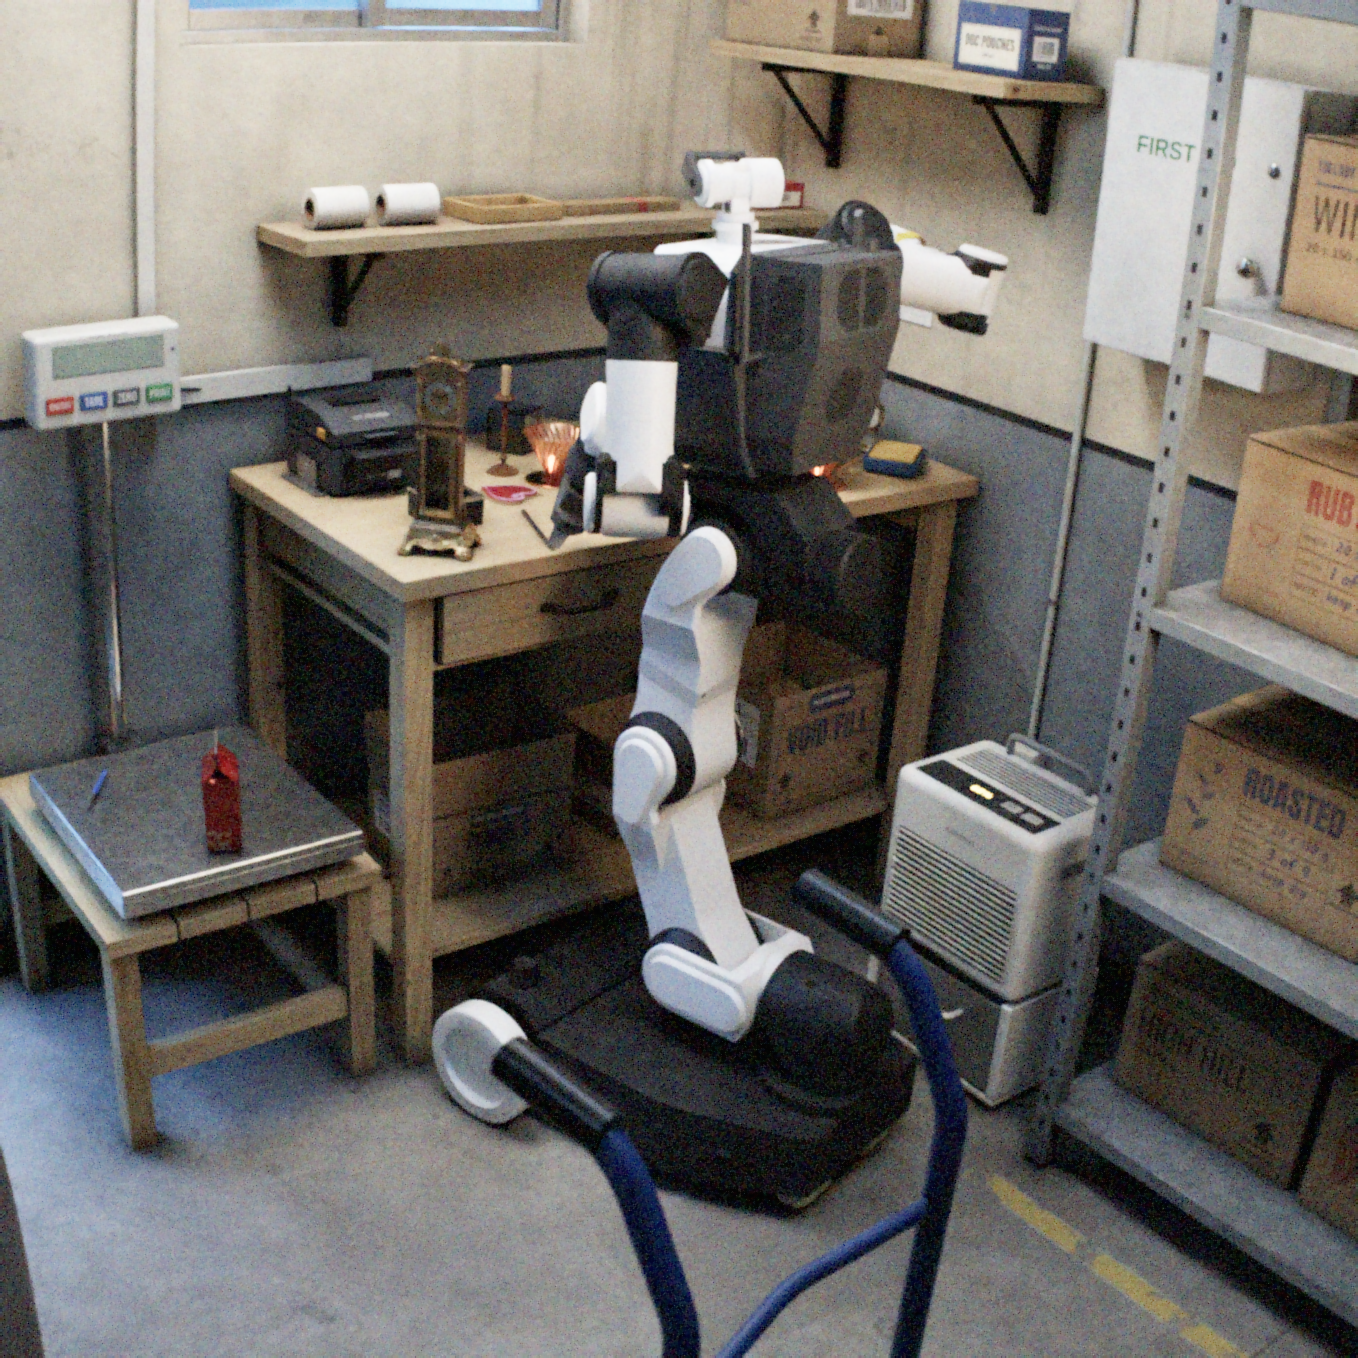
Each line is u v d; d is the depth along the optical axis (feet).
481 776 9.652
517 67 9.822
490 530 8.873
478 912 9.696
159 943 8.100
